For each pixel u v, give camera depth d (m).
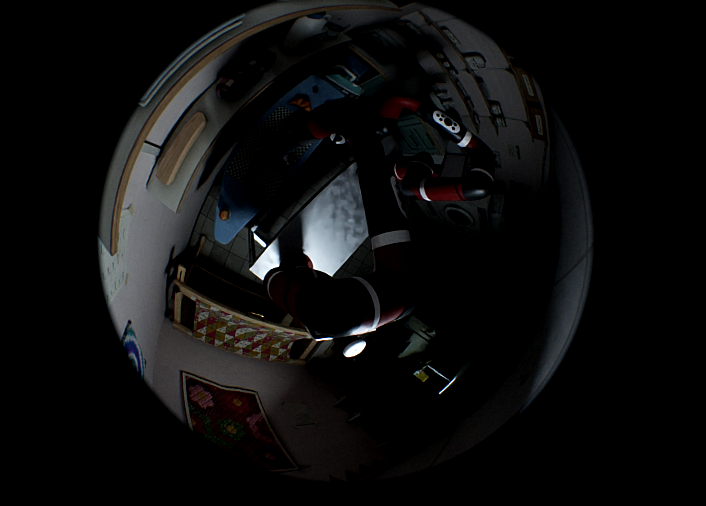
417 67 0.772
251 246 1.069
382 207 0.359
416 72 0.837
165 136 0.175
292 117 0.313
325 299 0.247
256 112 0.968
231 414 0.343
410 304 0.301
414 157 0.797
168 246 0.603
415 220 2.851
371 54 0.724
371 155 0.405
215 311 0.797
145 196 0.207
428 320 3.467
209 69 0.125
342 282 0.273
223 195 0.673
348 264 2.358
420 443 0.381
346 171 0.955
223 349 0.855
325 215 0.969
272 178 0.787
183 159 0.259
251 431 0.289
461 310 2.972
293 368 1.277
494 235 1.910
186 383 0.296
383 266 0.339
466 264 3.393
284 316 1.579
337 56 0.959
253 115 0.964
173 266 0.803
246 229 1.566
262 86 0.309
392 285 0.292
